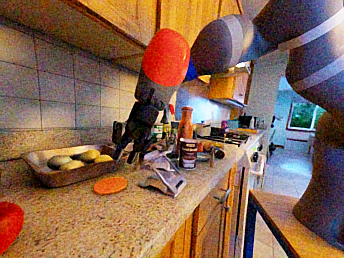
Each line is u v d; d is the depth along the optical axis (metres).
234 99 1.937
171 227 0.299
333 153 0.538
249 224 0.751
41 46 0.585
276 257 1.321
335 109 0.465
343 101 0.447
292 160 4.542
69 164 0.434
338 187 0.496
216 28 0.400
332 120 0.516
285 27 0.440
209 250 0.680
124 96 0.882
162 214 0.312
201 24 0.913
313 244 0.477
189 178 0.490
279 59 3.319
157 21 0.630
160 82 0.376
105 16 0.443
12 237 0.224
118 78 0.838
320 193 0.532
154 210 0.323
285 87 5.925
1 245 0.213
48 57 0.601
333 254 0.456
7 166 0.506
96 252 0.231
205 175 0.526
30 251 0.234
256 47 0.491
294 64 0.479
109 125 0.828
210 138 1.268
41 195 0.360
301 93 0.515
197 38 0.449
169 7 0.656
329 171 0.523
